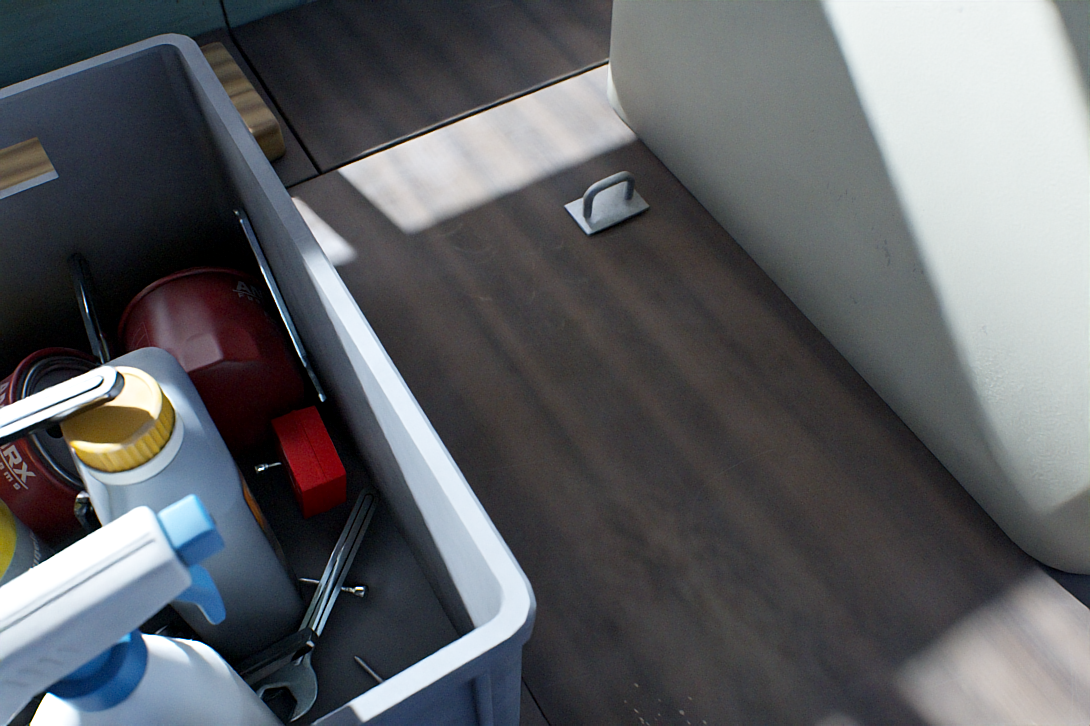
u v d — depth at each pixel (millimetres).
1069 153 434
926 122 505
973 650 559
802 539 597
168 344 533
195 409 415
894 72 509
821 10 536
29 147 723
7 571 408
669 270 717
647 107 759
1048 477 542
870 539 598
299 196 749
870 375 655
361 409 479
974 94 468
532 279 709
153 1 815
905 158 531
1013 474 568
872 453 633
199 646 388
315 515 584
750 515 605
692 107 701
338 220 736
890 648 559
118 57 507
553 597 571
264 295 592
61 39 795
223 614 336
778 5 566
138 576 277
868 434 642
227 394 537
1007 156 467
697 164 731
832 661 554
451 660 331
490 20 881
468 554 378
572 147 789
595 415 644
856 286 624
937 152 507
